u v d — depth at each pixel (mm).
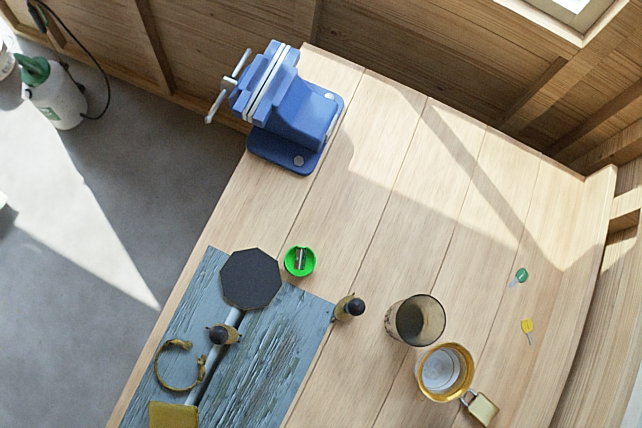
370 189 814
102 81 1866
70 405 1472
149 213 1703
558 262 779
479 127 857
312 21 980
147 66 1744
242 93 725
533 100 856
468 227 796
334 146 836
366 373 718
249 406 696
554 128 964
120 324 1575
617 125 774
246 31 1219
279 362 720
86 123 1807
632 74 695
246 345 727
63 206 1700
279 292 755
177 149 1782
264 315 743
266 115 716
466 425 689
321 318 744
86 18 1573
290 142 821
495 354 727
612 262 716
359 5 930
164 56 1571
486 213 805
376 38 1005
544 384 657
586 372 645
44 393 1479
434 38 912
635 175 742
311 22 984
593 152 872
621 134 775
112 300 1600
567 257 782
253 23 1169
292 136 795
